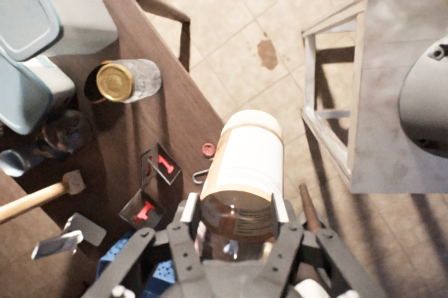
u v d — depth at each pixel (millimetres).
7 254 1977
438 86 413
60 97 565
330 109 1190
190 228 171
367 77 485
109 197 704
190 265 127
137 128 626
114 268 134
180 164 641
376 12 450
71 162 685
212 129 600
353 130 543
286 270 122
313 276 693
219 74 1321
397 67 473
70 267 1926
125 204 704
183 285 114
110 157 663
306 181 1442
